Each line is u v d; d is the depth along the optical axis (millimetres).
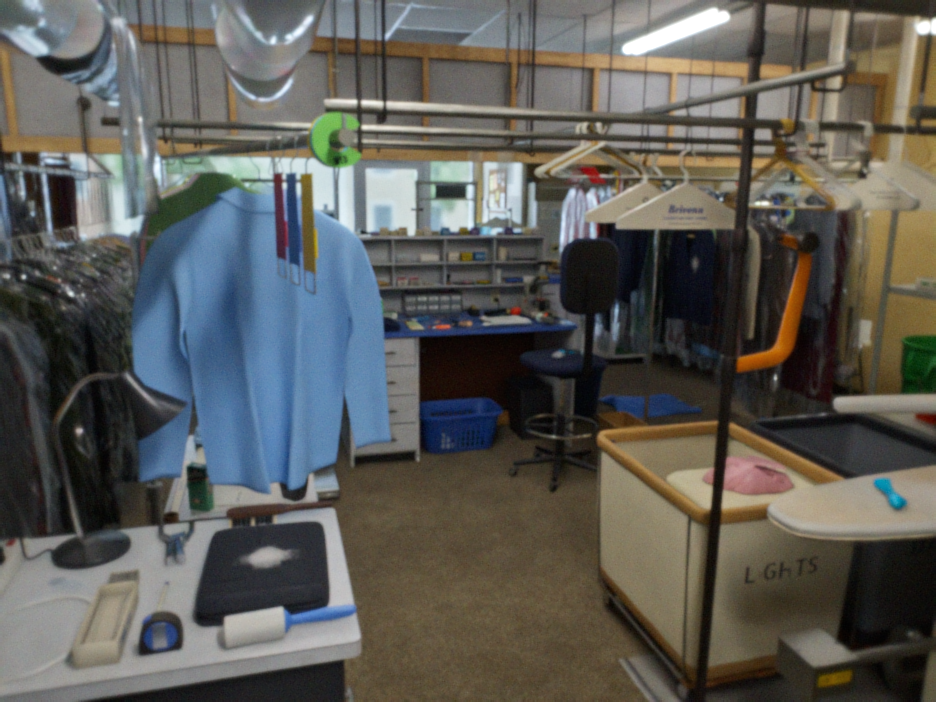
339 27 5172
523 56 4820
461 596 3074
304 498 2804
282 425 1886
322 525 1663
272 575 1443
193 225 1683
